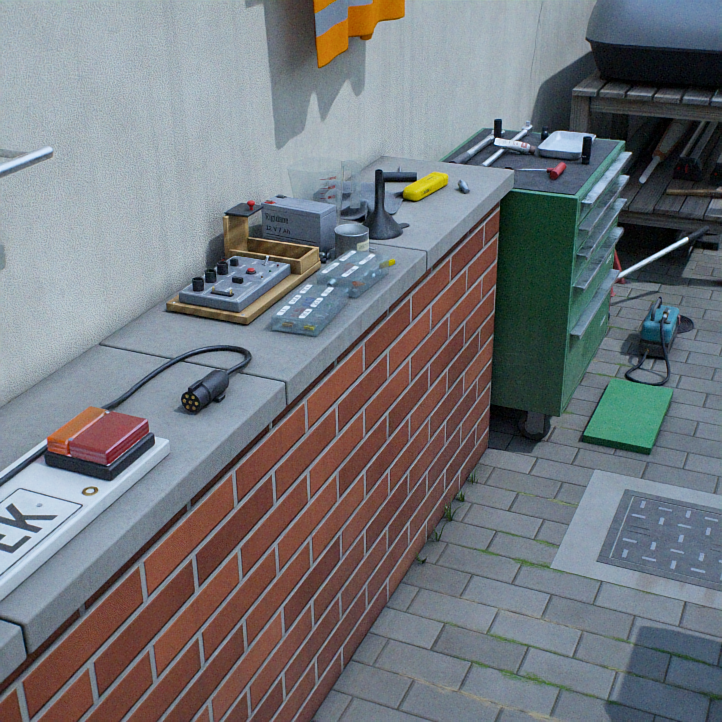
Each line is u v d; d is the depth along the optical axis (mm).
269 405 1749
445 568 2716
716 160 4889
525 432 3269
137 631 1547
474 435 3069
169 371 1828
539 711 2275
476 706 2290
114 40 1834
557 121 4828
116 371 1830
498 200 2778
